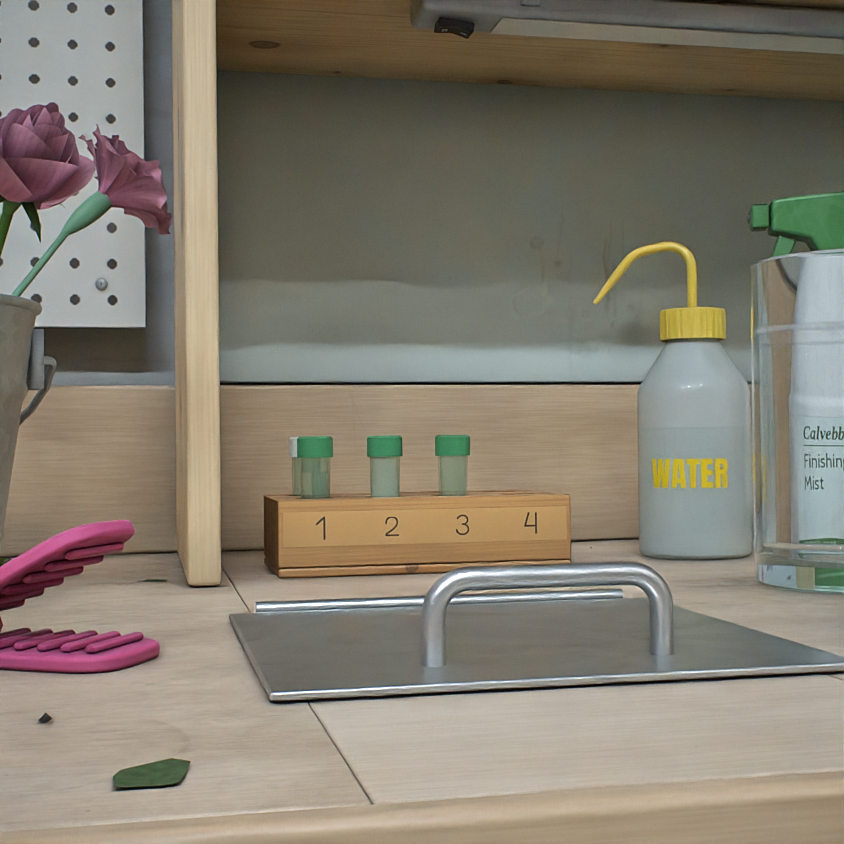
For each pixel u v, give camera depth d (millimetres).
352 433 950
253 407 934
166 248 948
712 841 282
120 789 291
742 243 1030
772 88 1008
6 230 589
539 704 379
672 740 332
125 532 466
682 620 523
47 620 574
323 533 744
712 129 1025
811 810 287
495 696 391
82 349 934
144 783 293
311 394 943
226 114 943
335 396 947
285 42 879
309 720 360
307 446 758
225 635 523
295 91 954
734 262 1028
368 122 965
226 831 261
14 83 892
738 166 1030
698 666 417
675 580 708
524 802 276
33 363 658
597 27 795
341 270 960
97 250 902
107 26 906
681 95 1020
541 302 993
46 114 551
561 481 984
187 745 332
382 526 751
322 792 286
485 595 589
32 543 900
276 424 938
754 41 827
